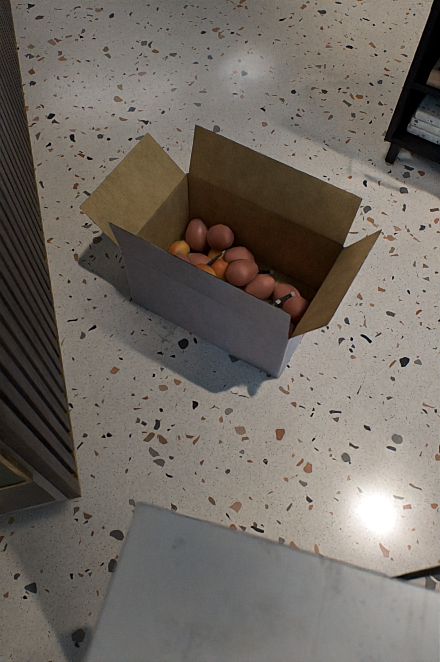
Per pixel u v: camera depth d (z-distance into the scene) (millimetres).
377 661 358
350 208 1074
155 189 1171
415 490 1100
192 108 1584
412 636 365
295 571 382
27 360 811
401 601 374
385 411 1174
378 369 1219
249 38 1731
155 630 364
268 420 1161
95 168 1474
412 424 1162
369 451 1134
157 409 1169
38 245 1171
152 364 1216
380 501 1089
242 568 382
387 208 1427
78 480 1002
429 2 1829
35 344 895
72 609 994
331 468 1117
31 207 1182
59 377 1051
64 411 1052
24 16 1764
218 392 1188
